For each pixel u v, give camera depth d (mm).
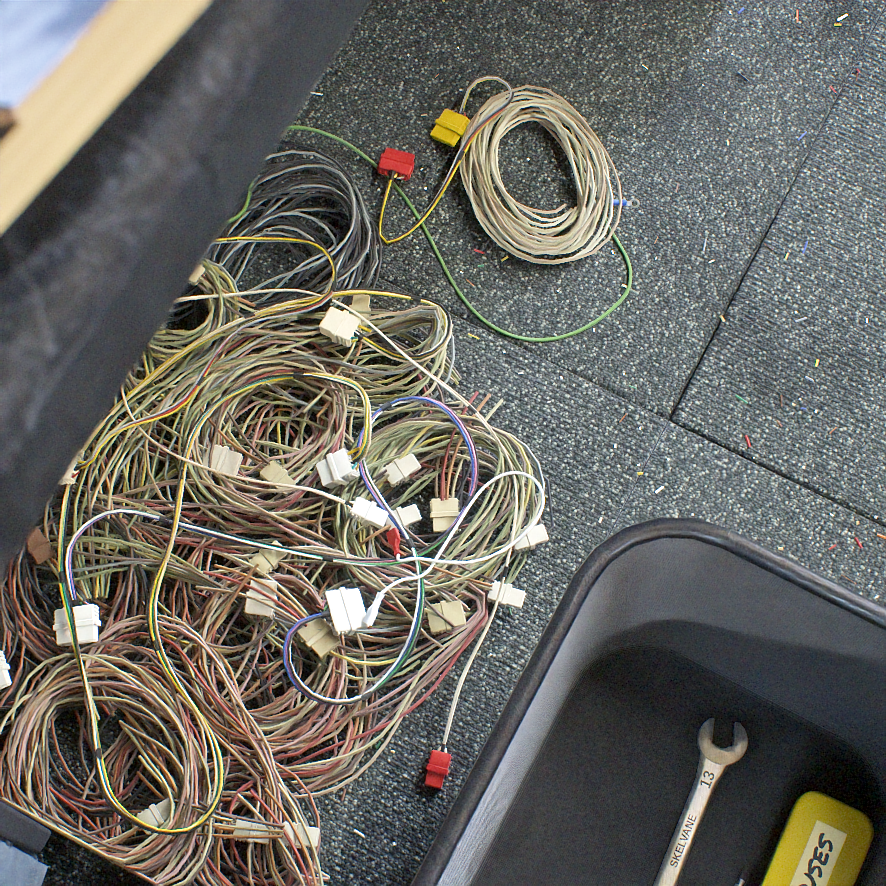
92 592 1150
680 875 1108
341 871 1117
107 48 212
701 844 1118
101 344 266
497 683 1156
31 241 257
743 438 1212
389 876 1116
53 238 257
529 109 1273
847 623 970
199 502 1195
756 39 1314
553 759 1135
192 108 266
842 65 1307
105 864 1117
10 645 1135
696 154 1283
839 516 1195
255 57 273
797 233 1263
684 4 1323
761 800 1127
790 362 1231
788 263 1255
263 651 1145
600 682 1151
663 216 1266
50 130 212
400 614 1155
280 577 1126
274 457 1168
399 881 1115
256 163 293
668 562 1006
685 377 1227
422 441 1192
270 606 1110
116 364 276
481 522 1171
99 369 270
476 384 1224
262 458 1165
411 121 1290
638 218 1266
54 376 256
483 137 1264
